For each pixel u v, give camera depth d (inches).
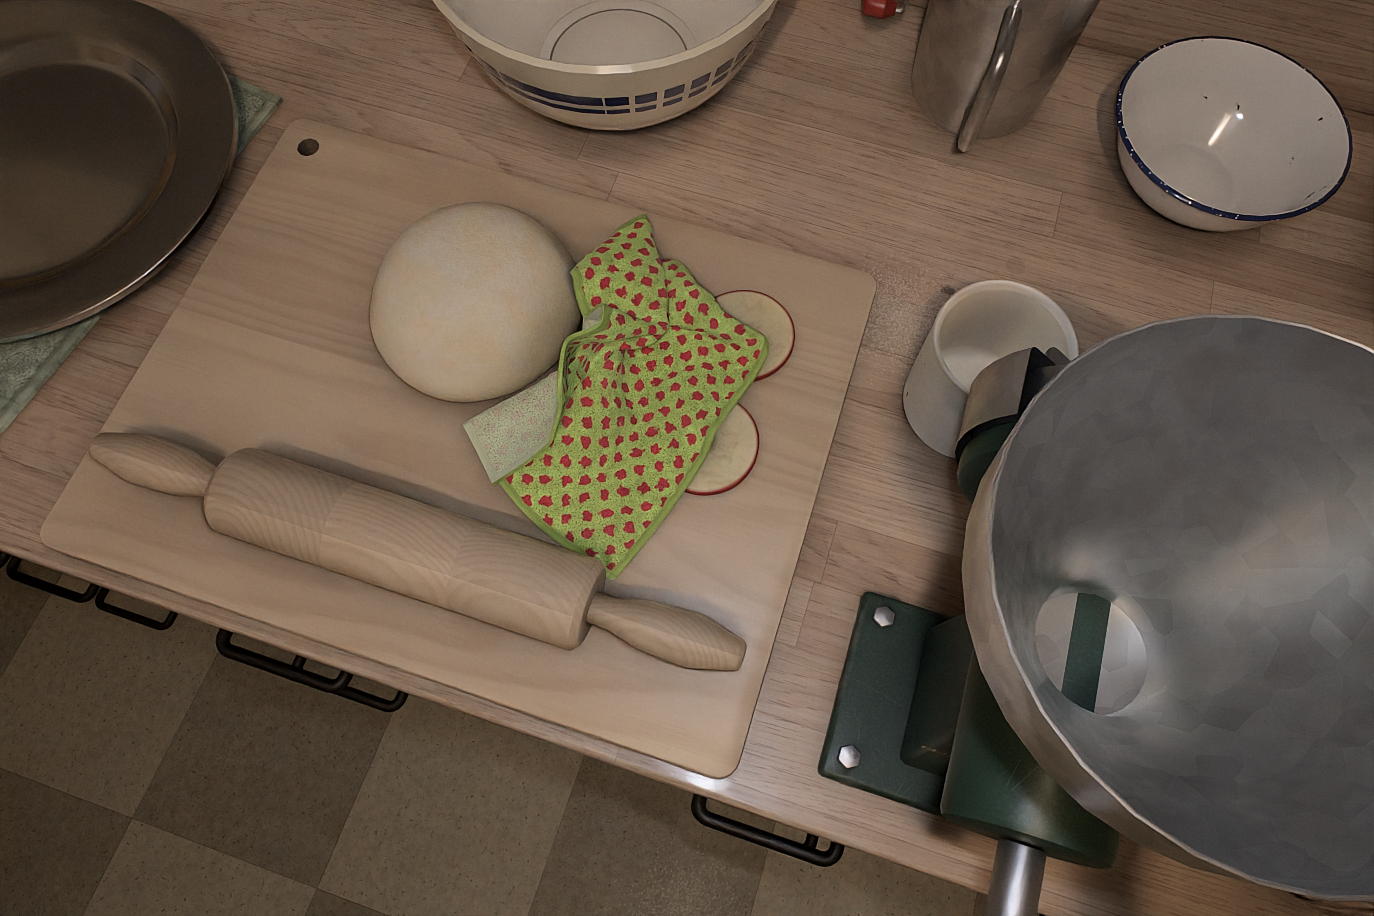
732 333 22.22
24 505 22.45
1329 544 11.12
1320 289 24.79
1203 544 12.18
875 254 25.18
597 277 22.16
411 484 21.83
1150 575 12.77
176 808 53.38
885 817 19.84
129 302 24.59
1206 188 25.95
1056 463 11.43
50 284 23.95
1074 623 13.48
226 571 21.04
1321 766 10.27
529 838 52.80
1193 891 19.31
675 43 27.46
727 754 19.57
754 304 23.43
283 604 20.76
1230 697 11.71
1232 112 25.98
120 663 56.46
